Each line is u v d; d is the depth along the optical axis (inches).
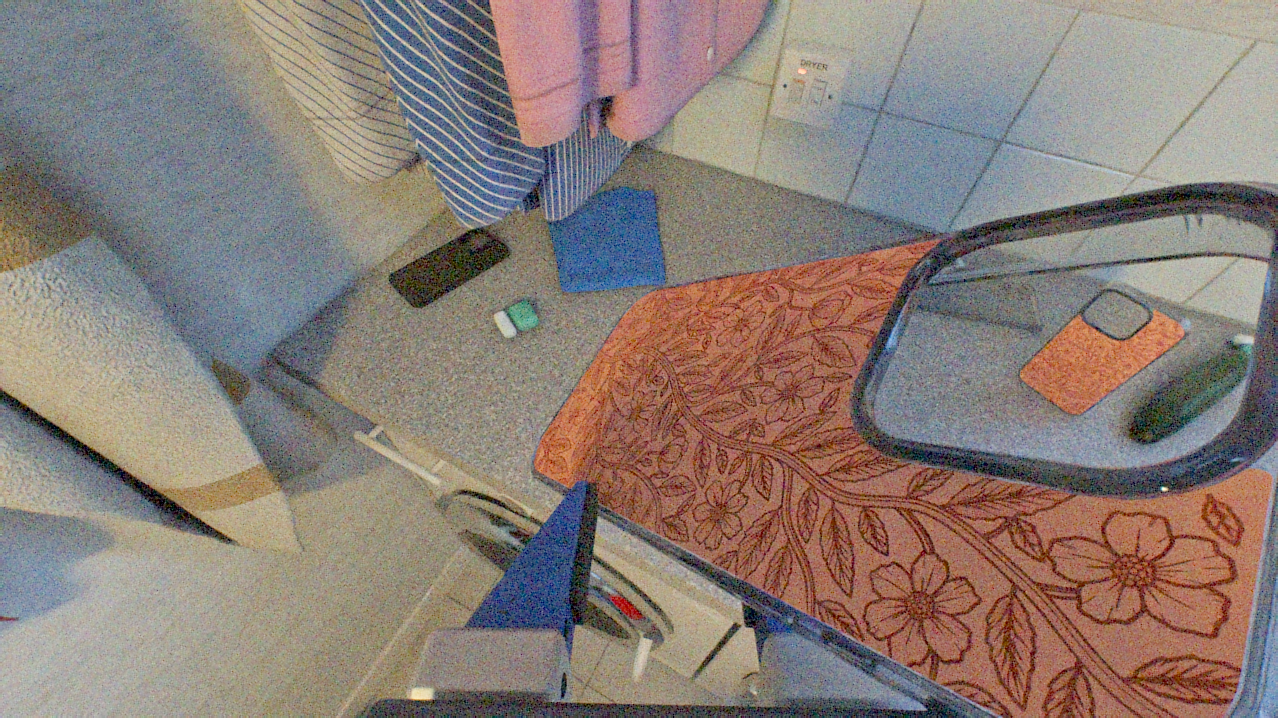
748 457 3.78
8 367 13.34
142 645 24.89
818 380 3.75
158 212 18.88
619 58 12.16
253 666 32.07
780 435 3.69
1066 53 22.01
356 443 32.61
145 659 25.32
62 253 13.15
